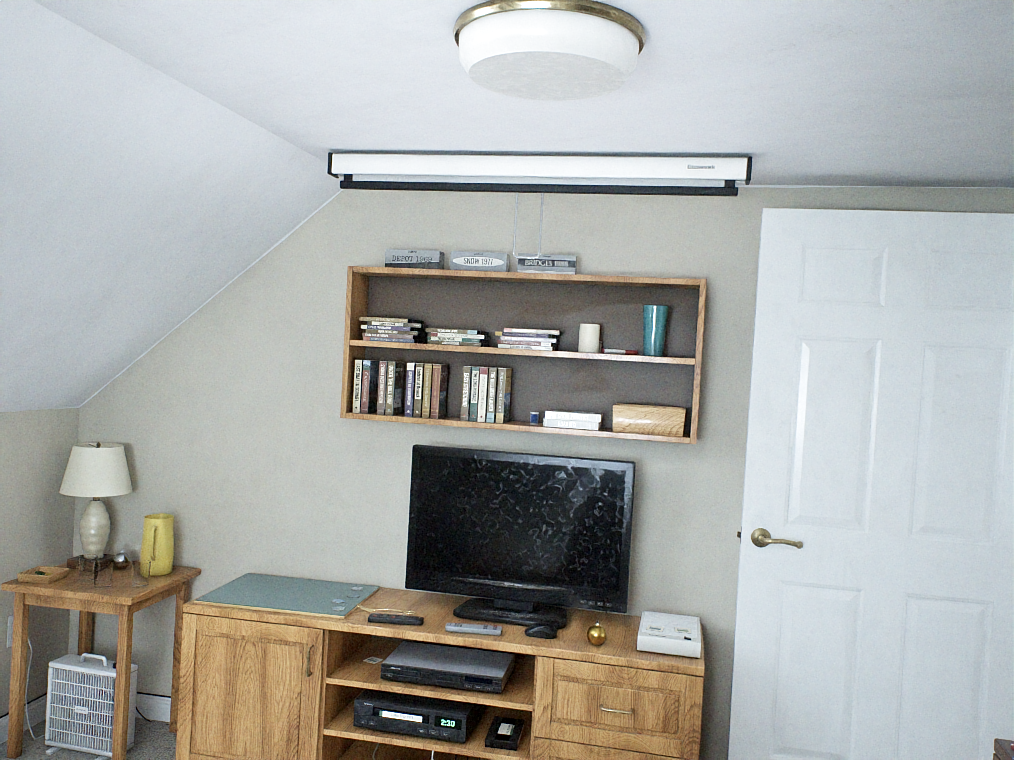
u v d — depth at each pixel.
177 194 2.636
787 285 2.873
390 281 3.292
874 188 2.956
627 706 2.690
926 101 2.017
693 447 3.092
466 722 2.842
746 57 1.787
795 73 1.869
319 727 2.906
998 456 2.787
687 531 3.103
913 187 2.932
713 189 2.623
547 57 1.593
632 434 2.964
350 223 3.327
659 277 3.103
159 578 3.275
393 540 3.321
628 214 3.120
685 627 2.848
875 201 2.957
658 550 3.125
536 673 2.763
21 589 3.101
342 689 3.057
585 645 2.777
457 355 3.247
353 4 1.624
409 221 3.281
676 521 3.110
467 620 2.964
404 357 3.288
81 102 2.035
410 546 3.093
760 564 2.909
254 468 3.428
